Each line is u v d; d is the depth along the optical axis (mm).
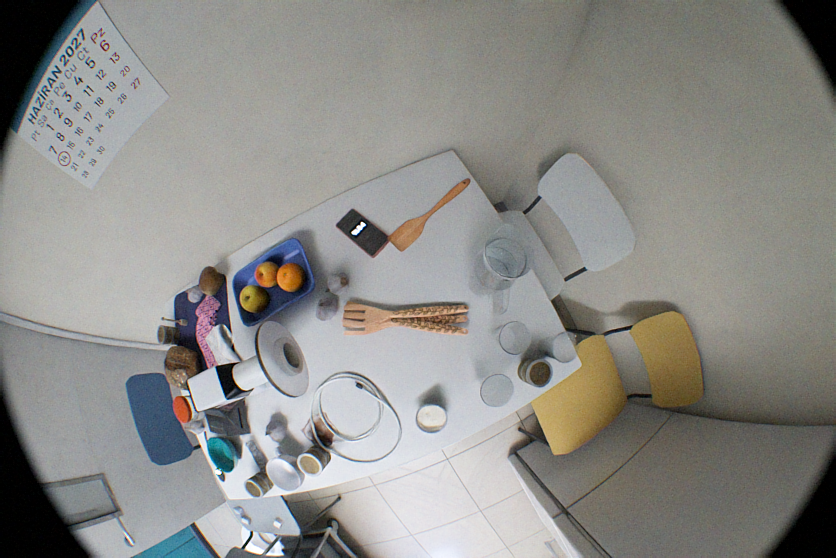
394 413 529
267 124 395
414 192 692
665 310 613
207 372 329
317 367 561
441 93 539
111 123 133
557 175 756
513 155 983
